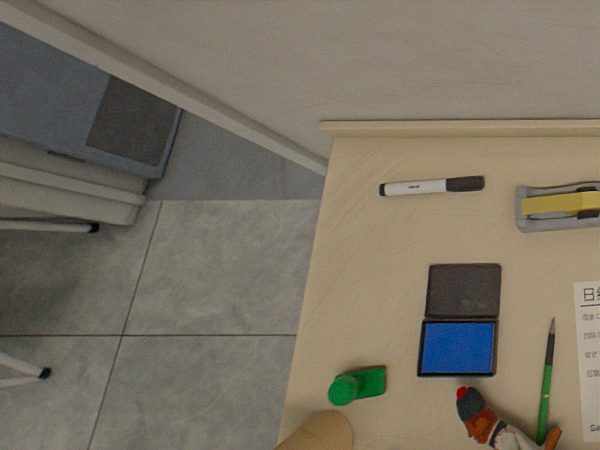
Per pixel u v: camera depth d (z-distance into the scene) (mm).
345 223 634
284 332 1328
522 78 527
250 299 1359
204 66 498
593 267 611
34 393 1284
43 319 1348
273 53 473
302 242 1412
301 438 494
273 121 650
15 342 1328
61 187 1227
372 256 619
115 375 1297
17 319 1349
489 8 401
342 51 469
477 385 567
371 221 635
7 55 1084
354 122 641
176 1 390
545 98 579
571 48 465
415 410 558
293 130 685
